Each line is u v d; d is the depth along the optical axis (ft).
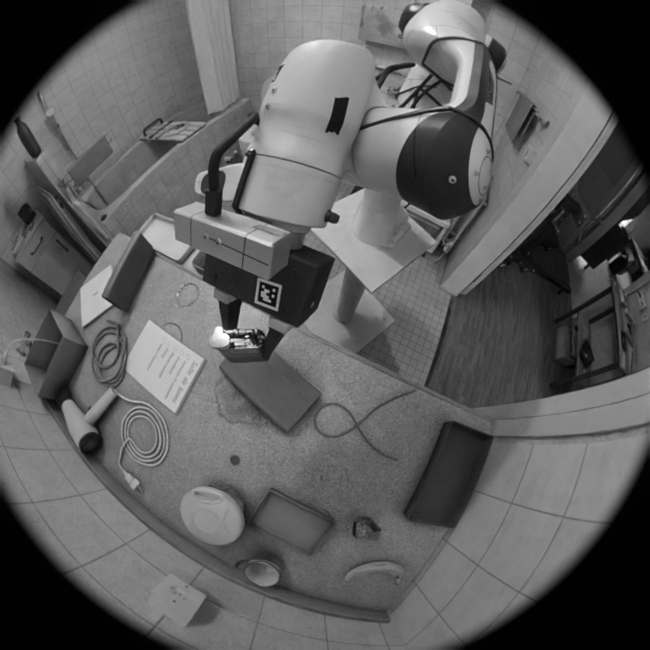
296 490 1.468
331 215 0.652
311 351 1.828
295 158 0.518
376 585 1.128
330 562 1.238
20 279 2.855
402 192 0.624
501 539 0.810
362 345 4.846
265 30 3.259
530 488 0.892
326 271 0.753
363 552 1.271
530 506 0.793
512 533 0.767
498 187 3.437
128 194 4.023
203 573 0.968
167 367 1.730
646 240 4.674
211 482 1.453
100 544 0.622
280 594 1.022
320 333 4.913
